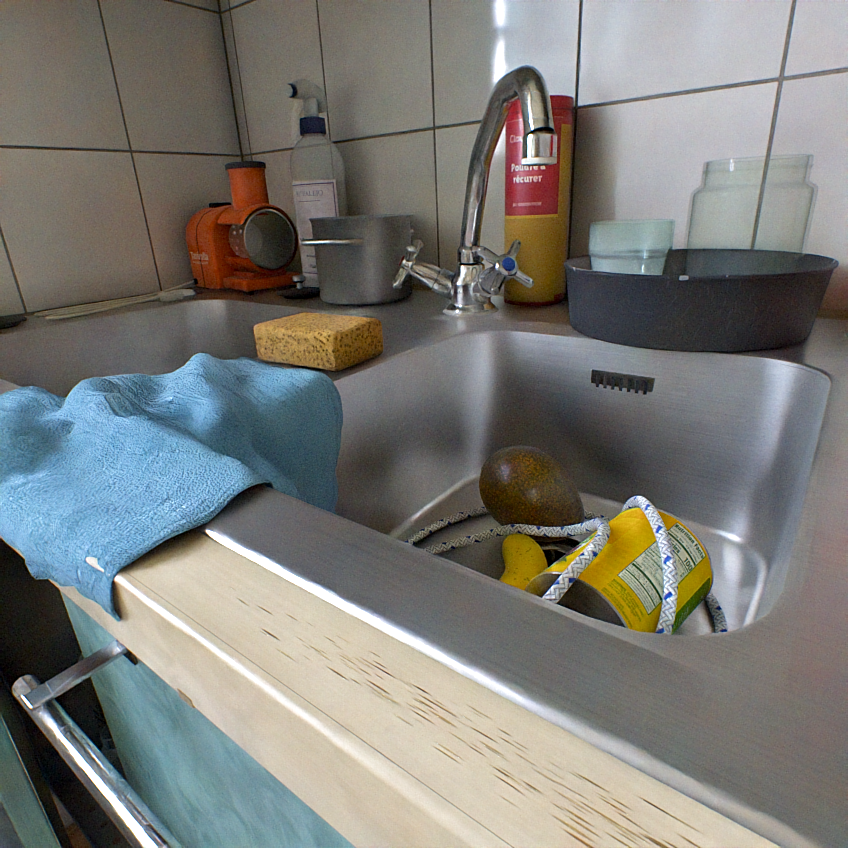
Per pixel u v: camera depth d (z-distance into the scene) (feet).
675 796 0.393
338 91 2.654
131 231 2.802
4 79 2.291
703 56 1.763
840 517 0.696
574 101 2.036
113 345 2.418
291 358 1.455
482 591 0.595
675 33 1.788
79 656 2.963
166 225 2.937
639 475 1.641
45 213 2.496
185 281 3.079
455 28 2.215
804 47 1.614
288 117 2.897
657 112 1.888
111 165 2.671
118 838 2.710
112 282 2.778
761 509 1.430
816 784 0.388
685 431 1.528
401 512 1.634
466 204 1.878
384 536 0.705
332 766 0.464
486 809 0.391
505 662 0.503
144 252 2.873
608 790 0.399
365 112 2.600
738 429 1.445
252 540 0.707
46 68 2.396
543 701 0.463
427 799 0.399
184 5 2.800
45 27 2.366
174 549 0.711
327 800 0.493
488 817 0.386
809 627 0.526
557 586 0.991
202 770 0.928
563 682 0.479
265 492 0.826
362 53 2.508
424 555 0.662
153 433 0.894
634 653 0.506
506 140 2.003
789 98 1.672
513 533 1.442
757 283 1.316
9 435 0.939
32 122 2.394
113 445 0.925
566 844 0.367
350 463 1.433
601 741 0.429
